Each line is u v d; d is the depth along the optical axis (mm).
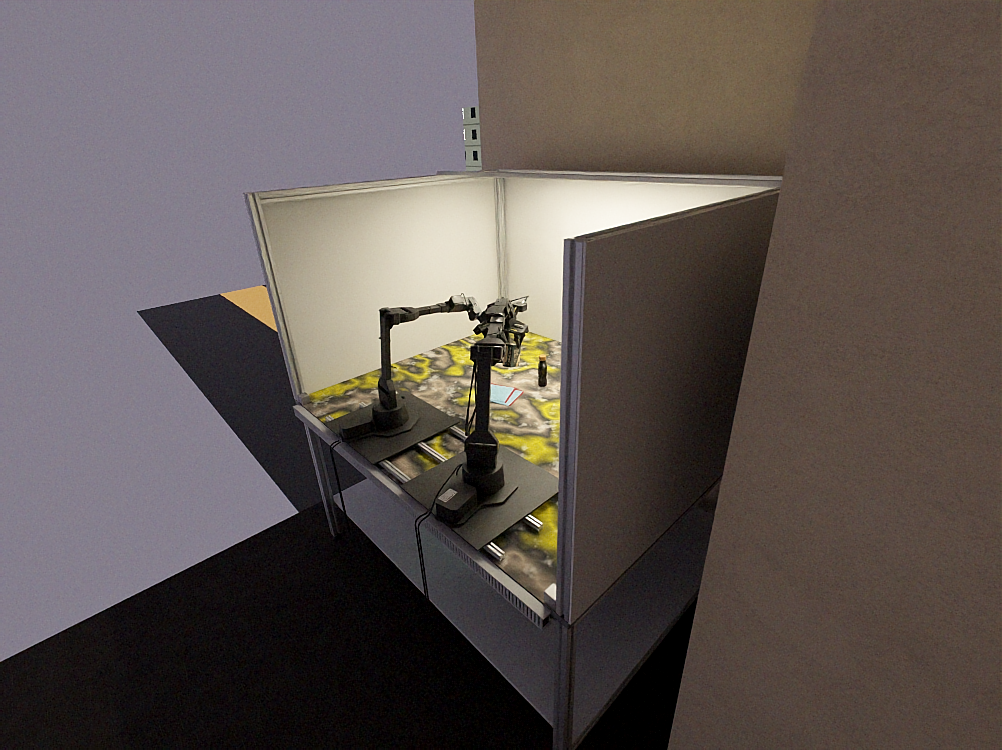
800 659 1009
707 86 1805
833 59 668
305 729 1682
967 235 626
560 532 1026
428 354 2548
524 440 1795
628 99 2043
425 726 1676
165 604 2166
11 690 1842
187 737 1673
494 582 1254
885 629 861
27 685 1858
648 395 1039
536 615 1152
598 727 1654
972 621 759
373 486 2486
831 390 803
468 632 1732
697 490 1454
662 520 1323
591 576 1112
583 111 2216
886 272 700
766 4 1597
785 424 877
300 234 1962
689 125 1895
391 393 1793
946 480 726
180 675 1871
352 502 2381
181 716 1735
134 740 1670
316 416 2009
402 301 2389
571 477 942
